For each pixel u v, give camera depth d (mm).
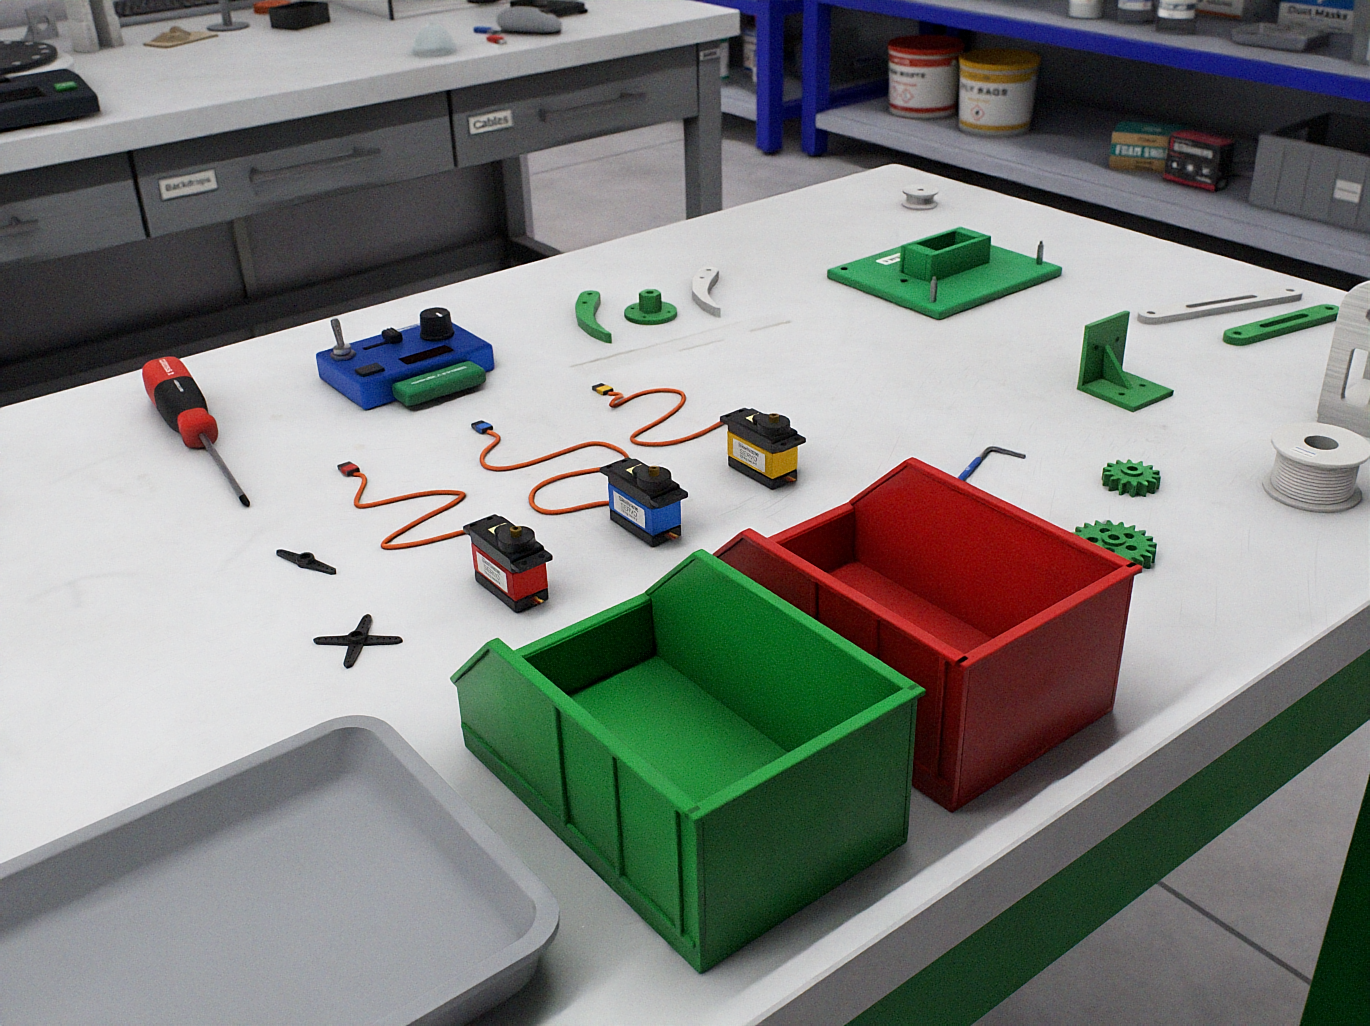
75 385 2720
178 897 528
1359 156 3066
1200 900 1586
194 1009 481
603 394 916
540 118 2238
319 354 941
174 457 856
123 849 529
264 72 2039
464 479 821
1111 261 1113
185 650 676
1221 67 3103
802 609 598
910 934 521
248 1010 480
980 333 992
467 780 588
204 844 547
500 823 564
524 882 494
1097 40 3332
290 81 1983
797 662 564
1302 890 1595
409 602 708
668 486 739
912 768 530
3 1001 486
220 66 2083
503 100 2184
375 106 2055
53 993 489
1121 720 611
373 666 661
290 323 2954
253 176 1937
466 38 2219
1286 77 2993
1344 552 726
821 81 4147
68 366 2632
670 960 500
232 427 891
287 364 976
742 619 586
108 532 778
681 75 2379
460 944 504
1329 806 1714
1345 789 1740
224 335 2872
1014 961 601
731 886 485
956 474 811
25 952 506
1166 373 925
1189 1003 1461
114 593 723
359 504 793
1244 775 685
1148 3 3379
